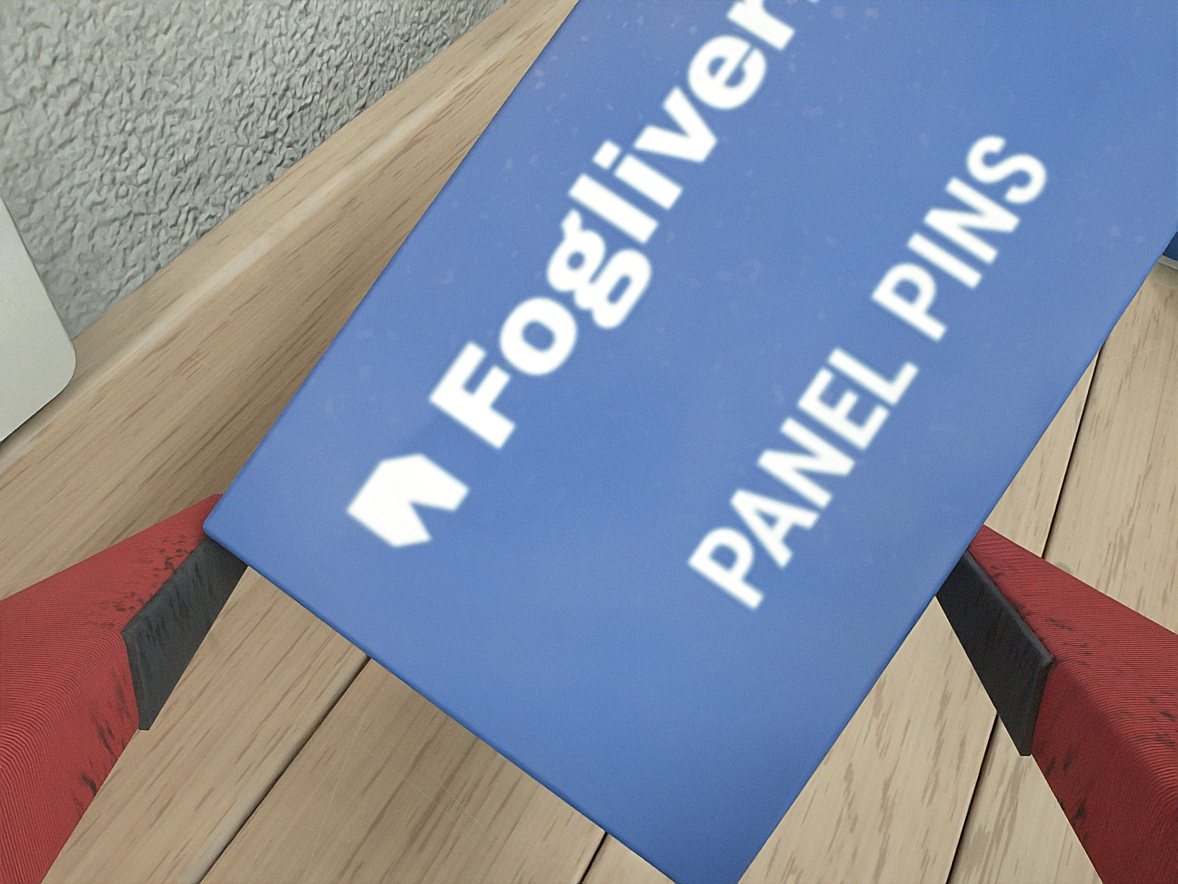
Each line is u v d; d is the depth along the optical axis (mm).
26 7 202
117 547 117
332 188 247
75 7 213
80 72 220
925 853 216
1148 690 92
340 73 302
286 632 244
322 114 302
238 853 210
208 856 210
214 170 271
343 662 240
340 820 215
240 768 222
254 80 271
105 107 230
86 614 101
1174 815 78
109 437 210
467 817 217
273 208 239
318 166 251
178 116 252
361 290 276
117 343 208
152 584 109
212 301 222
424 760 225
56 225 231
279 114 285
